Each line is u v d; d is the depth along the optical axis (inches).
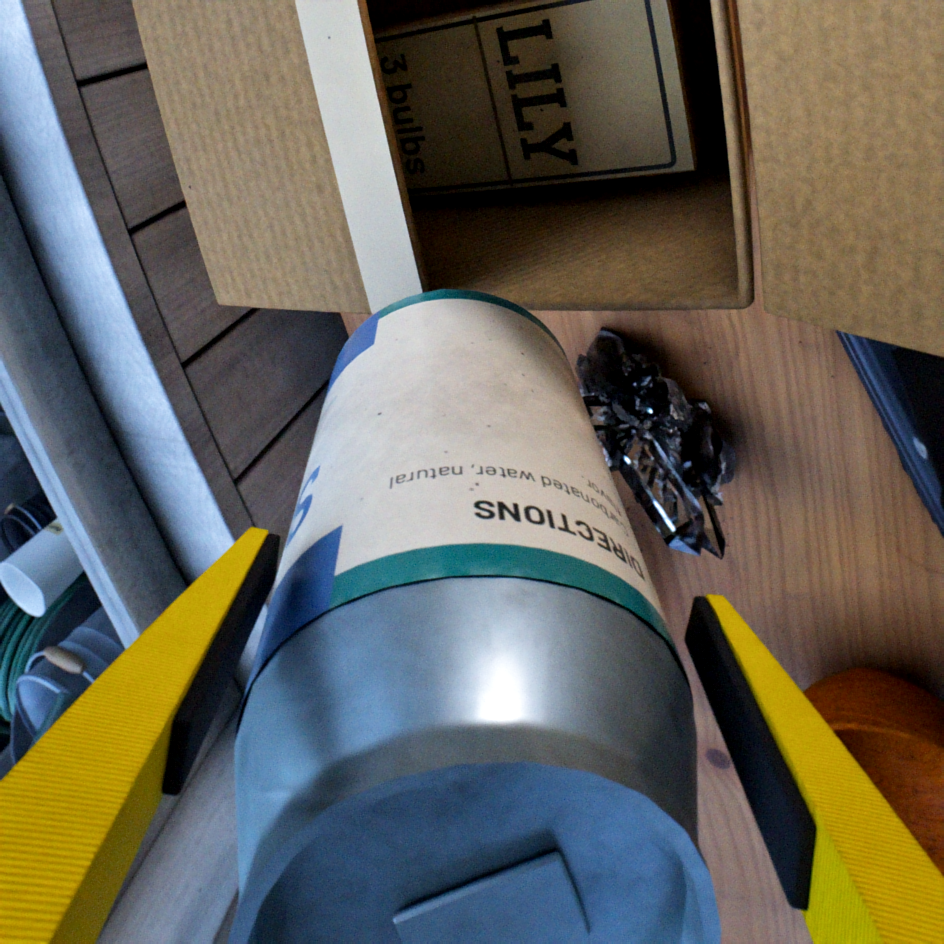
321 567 3.35
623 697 2.73
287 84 7.98
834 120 5.63
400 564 3.13
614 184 11.14
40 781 1.99
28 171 12.71
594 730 2.56
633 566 3.59
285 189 8.42
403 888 2.54
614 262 8.34
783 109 6.00
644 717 2.73
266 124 8.26
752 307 12.12
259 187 8.58
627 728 2.63
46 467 12.91
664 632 3.23
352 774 2.38
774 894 16.19
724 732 2.91
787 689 2.88
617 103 9.84
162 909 12.13
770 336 12.14
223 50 8.20
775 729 2.65
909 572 12.34
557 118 10.23
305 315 17.58
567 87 10.04
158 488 14.21
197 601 2.87
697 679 15.12
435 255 9.64
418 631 2.80
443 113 10.89
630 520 14.45
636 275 7.89
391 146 7.70
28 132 12.37
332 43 7.59
